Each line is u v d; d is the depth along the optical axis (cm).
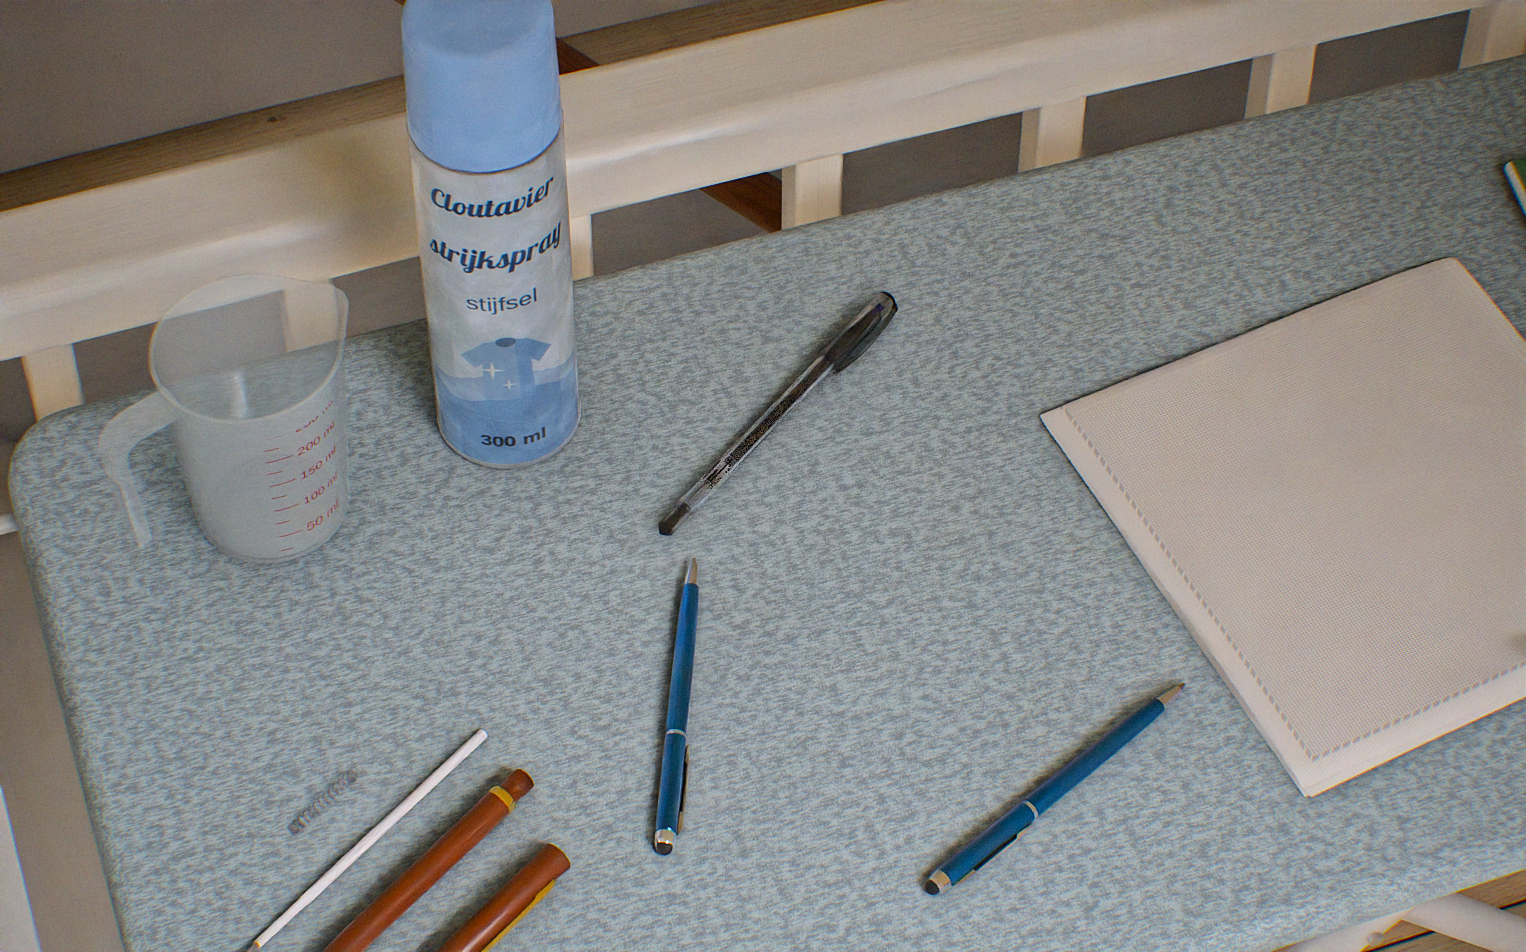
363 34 270.3
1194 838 123.6
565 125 141.7
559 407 132.8
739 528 132.4
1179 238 142.0
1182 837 123.6
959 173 296.1
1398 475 133.6
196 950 120.4
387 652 128.7
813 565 131.3
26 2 255.8
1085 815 124.2
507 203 122.5
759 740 126.2
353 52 271.4
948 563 131.4
